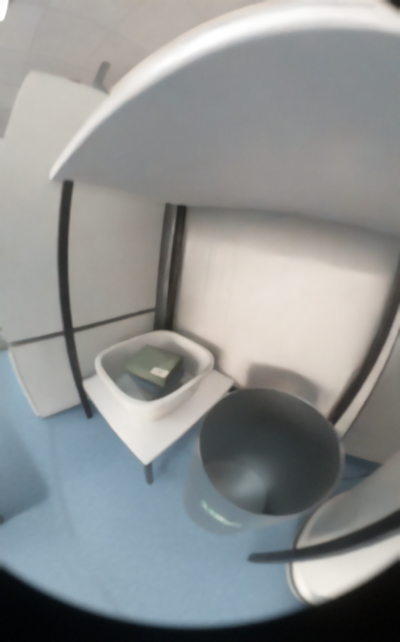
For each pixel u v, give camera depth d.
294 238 0.528
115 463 0.430
